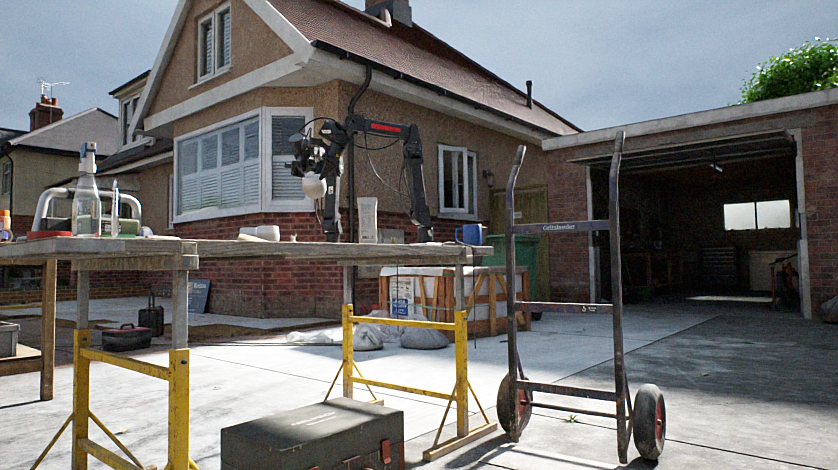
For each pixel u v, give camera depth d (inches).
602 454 76.48
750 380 121.07
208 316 271.11
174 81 320.39
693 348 165.18
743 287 452.20
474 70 484.43
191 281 302.04
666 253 406.70
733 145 255.64
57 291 411.71
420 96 279.63
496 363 145.88
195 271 300.52
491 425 87.02
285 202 258.83
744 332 198.68
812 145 238.04
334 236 93.52
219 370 142.06
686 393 110.30
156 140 507.16
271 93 261.88
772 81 923.77
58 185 485.56
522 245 239.77
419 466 73.03
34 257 49.93
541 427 89.28
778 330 202.68
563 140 313.94
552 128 437.28
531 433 86.26
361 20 368.93
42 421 97.30
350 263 98.18
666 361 144.96
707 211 472.09
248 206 267.24
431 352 165.27
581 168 308.17
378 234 266.83
